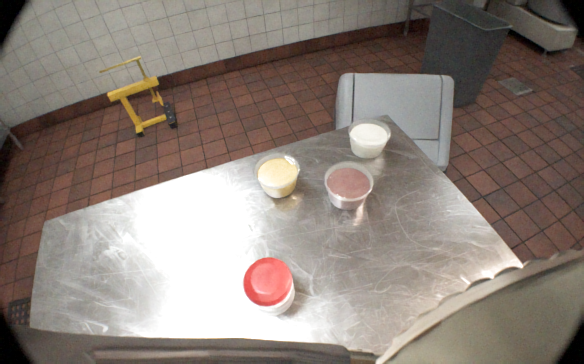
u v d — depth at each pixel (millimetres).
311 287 386
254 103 2226
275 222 457
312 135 1929
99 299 388
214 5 2120
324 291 381
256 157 557
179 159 1865
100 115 2298
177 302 382
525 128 1848
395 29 2838
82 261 430
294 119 2055
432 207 455
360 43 2790
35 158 2008
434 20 1874
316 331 349
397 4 2639
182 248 437
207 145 1936
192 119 2141
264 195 494
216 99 2295
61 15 1739
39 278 411
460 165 1668
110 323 365
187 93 2392
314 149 560
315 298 376
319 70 2481
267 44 2514
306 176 516
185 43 2252
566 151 1683
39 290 397
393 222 442
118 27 1970
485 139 1798
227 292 388
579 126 1836
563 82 2222
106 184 1765
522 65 2410
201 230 457
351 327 349
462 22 1657
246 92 2330
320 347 82
